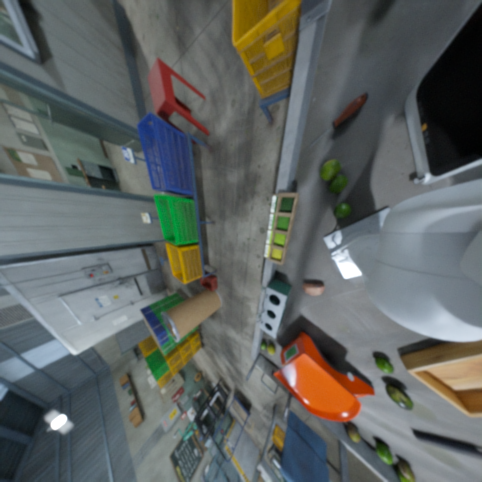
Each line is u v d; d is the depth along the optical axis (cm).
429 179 24.7
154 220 246.7
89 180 376.7
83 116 155.5
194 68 123.1
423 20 21.7
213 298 225.1
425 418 40.0
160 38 136.3
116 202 196.2
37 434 392.7
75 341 307.2
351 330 45.4
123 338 411.3
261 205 125.4
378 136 28.4
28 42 115.4
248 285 176.4
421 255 10.9
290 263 51.8
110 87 161.8
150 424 435.6
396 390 39.7
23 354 379.9
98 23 143.4
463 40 15.6
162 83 98.3
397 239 12.4
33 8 114.5
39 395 431.3
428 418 39.5
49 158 318.0
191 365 611.6
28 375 398.8
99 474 353.1
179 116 155.4
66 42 131.8
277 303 55.2
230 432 436.6
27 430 390.6
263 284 55.9
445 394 32.0
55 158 325.1
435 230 9.9
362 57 26.5
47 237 155.2
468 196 7.6
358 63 27.1
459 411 34.6
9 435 347.5
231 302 218.6
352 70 27.8
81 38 137.9
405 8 22.3
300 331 59.9
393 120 26.6
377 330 40.5
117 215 201.2
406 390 40.8
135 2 141.7
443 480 42.4
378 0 23.6
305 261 47.7
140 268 379.7
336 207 34.3
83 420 434.3
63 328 284.8
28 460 360.0
